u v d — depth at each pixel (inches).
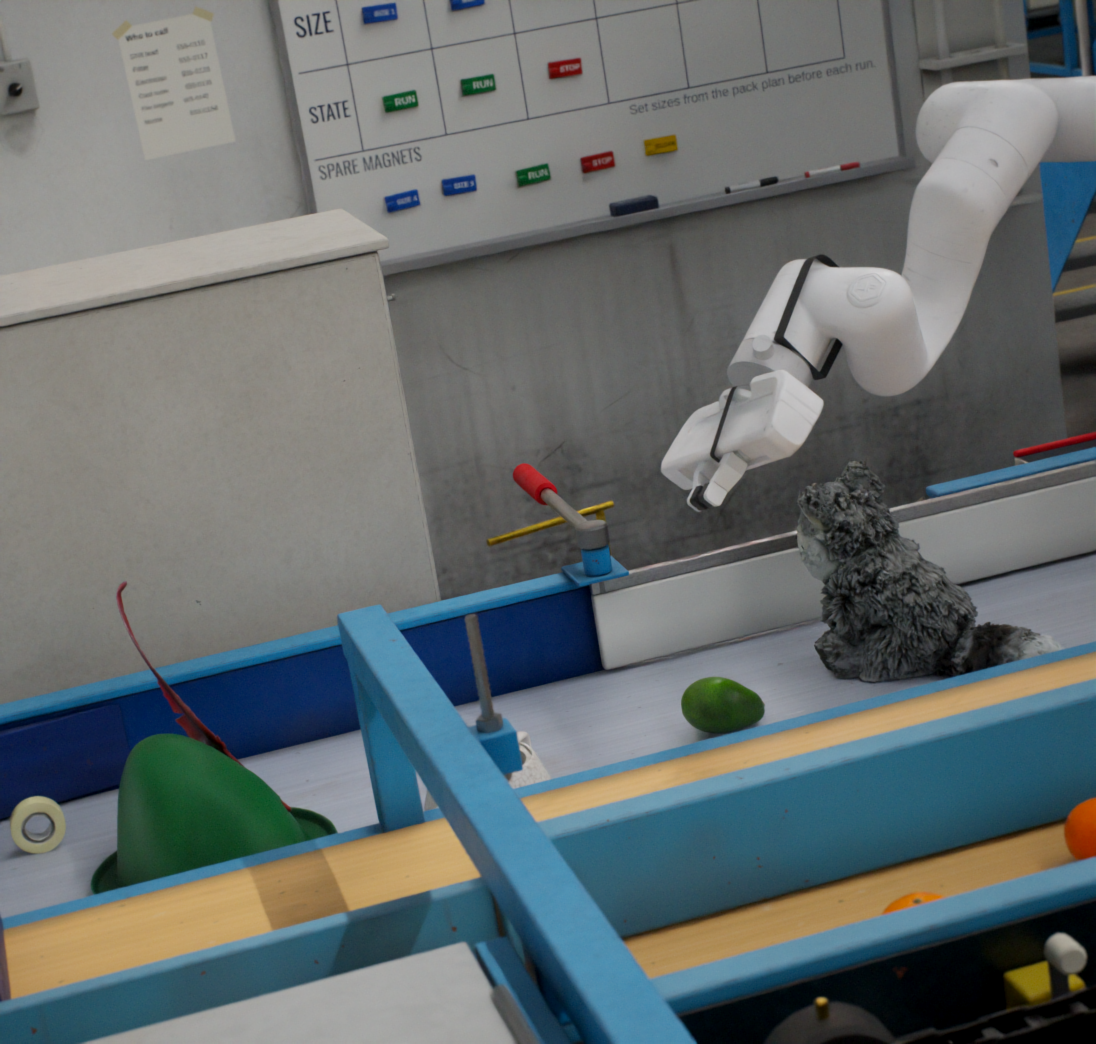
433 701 71.30
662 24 224.41
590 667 107.11
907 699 85.92
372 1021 55.43
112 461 103.22
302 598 106.84
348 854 80.34
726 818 70.76
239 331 103.33
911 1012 60.81
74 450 102.69
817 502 100.43
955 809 72.68
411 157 221.24
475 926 70.01
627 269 230.09
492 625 105.44
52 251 215.82
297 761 102.39
